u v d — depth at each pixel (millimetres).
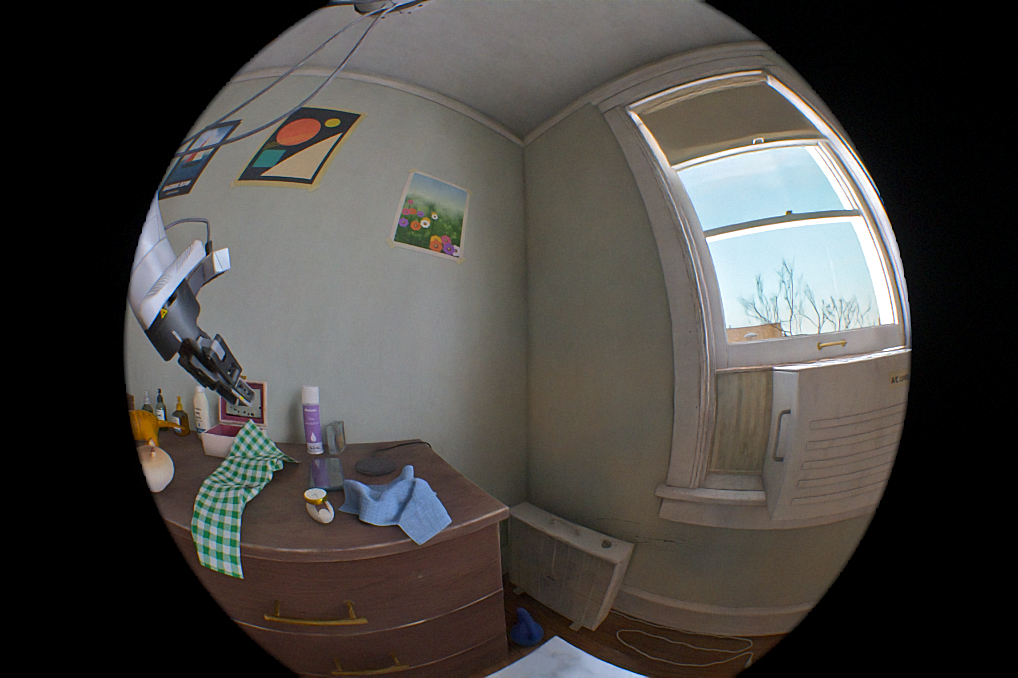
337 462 344
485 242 909
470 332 833
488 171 948
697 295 483
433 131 728
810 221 195
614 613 425
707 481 438
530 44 408
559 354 884
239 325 293
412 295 691
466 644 182
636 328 649
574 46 392
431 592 195
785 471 178
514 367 961
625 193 661
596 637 314
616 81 544
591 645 276
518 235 1047
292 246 407
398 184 643
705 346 465
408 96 600
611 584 392
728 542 286
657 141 546
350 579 129
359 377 560
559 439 847
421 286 714
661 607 324
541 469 902
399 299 661
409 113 626
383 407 600
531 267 1041
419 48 340
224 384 91
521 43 402
